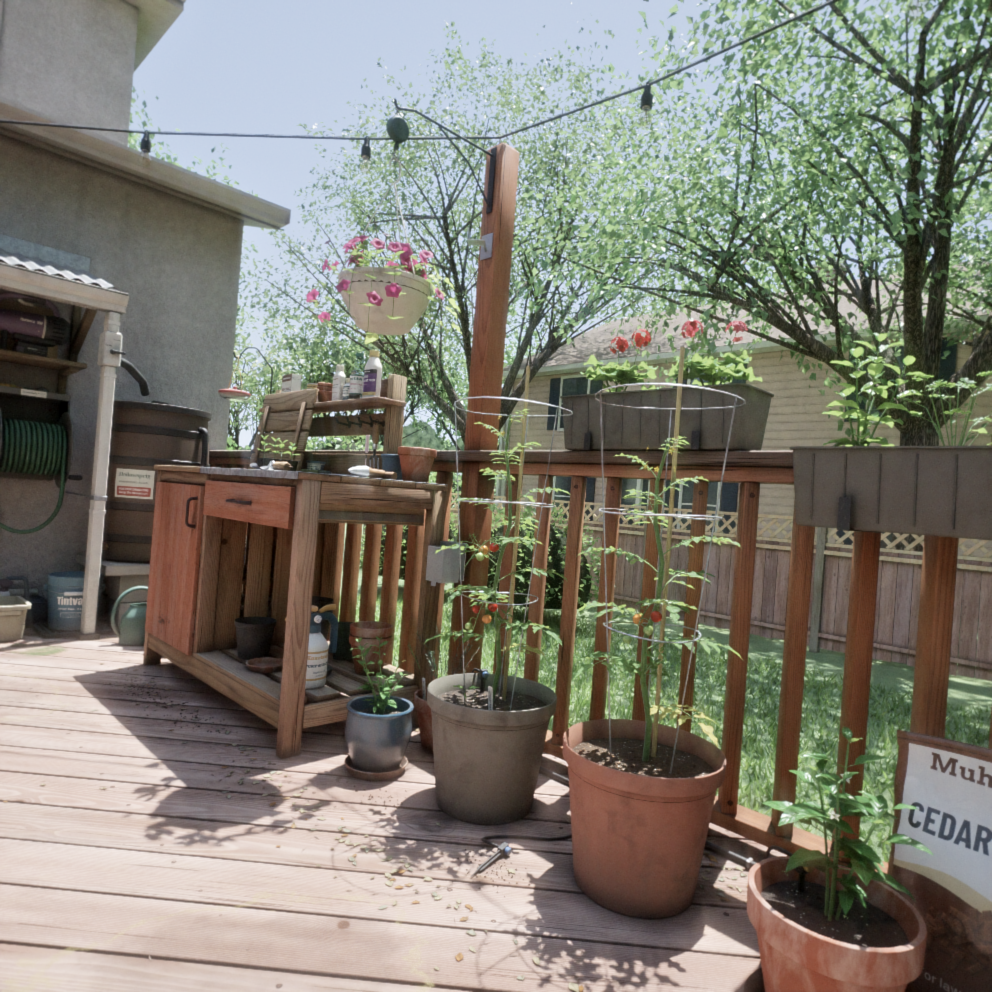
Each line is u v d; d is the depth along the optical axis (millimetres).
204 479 2600
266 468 2301
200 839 1561
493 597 1824
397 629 7054
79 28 6131
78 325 3786
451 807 1757
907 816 1256
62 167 3717
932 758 1259
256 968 1168
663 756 1563
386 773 1943
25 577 3552
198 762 1985
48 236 3687
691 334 1886
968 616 6644
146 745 2079
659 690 1550
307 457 3026
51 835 1531
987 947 1113
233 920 1283
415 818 1740
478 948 1255
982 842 1164
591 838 1422
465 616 2439
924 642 1449
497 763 1712
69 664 2876
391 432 2637
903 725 4963
